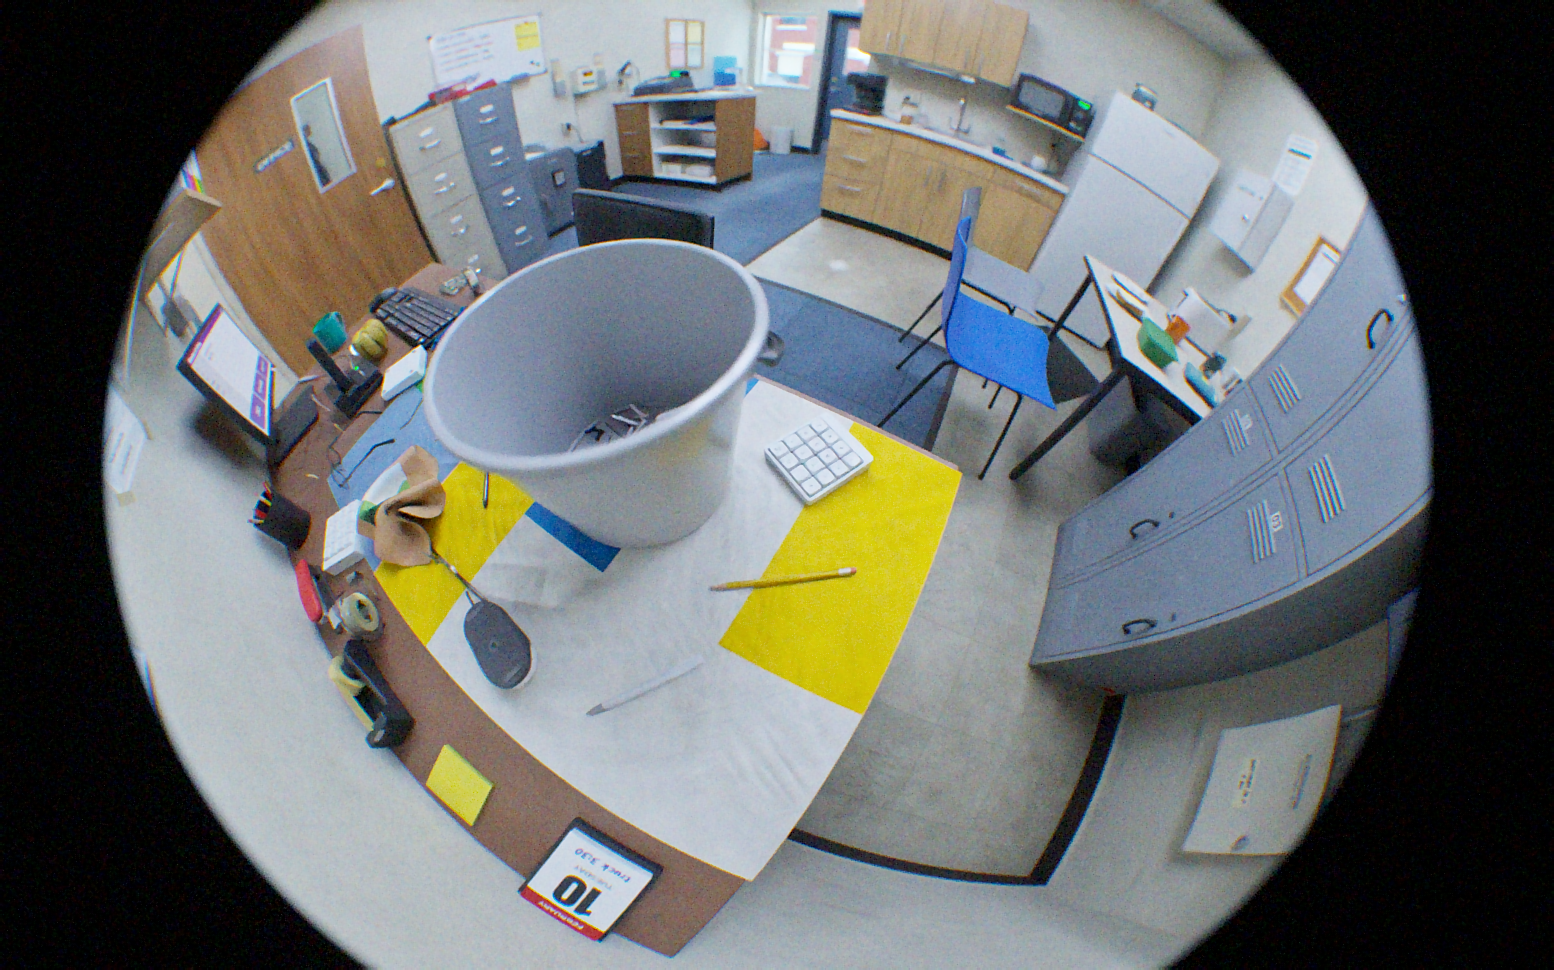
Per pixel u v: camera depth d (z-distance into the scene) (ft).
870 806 2.524
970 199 4.090
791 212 8.443
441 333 1.867
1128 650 2.018
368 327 1.652
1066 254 5.429
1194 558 1.713
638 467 0.772
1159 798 1.280
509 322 1.026
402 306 2.161
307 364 3.349
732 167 8.812
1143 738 2.015
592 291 1.173
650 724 1.032
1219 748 0.963
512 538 1.328
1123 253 4.614
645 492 0.891
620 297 1.226
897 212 7.200
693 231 1.942
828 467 1.510
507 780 0.836
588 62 5.489
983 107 5.176
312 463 1.385
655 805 0.876
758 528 1.432
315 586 0.953
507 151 4.645
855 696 1.122
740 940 0.710
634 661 1.142
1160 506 2.354
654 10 5.176
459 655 1.053
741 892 1.147
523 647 1.002
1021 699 3.051
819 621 1.259
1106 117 2.823
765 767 0.981
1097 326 6.103
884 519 1.479
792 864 1.680
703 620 1.238
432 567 1.215
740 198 8.890
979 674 3.227
